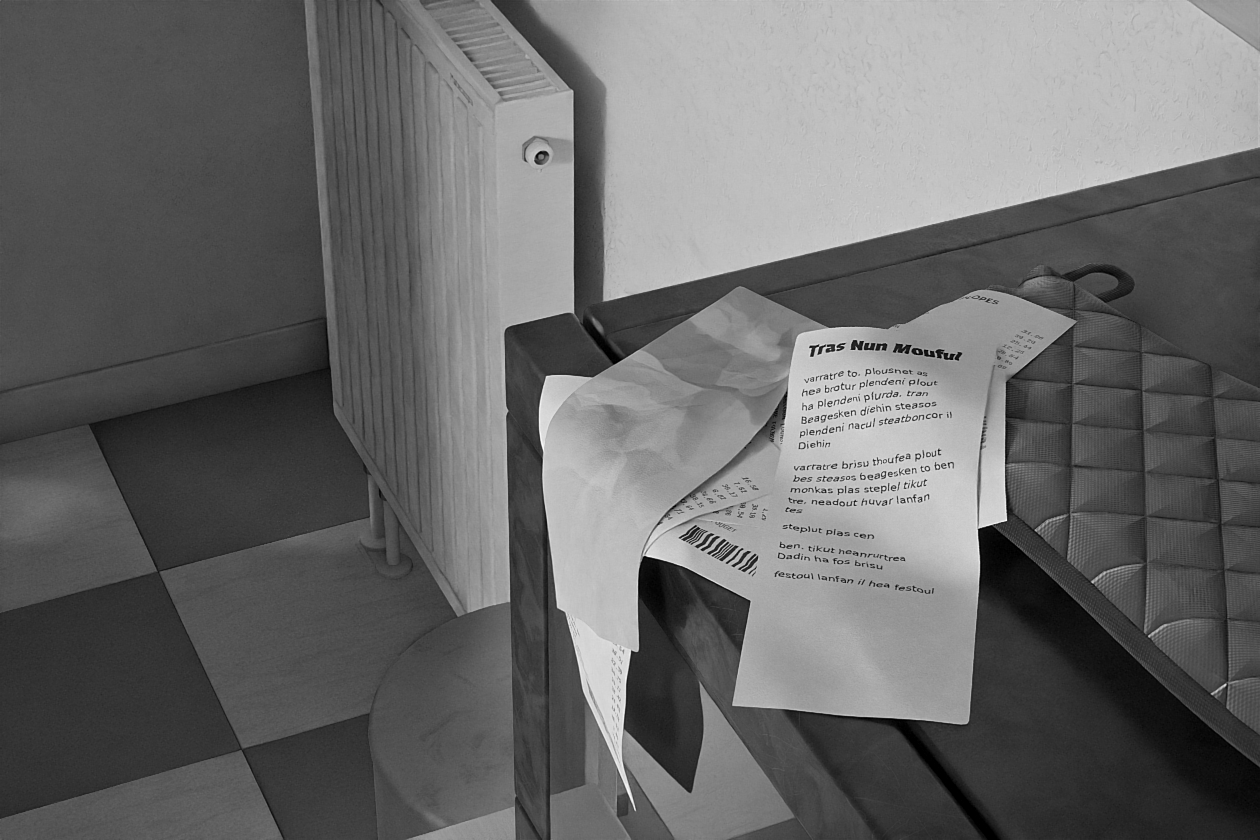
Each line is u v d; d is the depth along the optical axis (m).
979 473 0.813
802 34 1.640
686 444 0.856
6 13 2.607
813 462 0.843
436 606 2.655
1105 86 1.321
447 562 2.371
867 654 0.772
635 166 1.968
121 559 2.715
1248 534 0.779
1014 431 0.822
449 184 2.084
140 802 2.411
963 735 0.743
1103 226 0.983
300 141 2.839
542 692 0.987
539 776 1.019
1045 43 1.366
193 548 2.731
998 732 0.744
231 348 2.943
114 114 2.723
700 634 0.807
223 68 2.748
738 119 1.766
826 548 0.813
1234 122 1.223
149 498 2.804
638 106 1.933
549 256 2.035
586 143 2.057
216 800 2.414
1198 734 0.744
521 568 0.974
